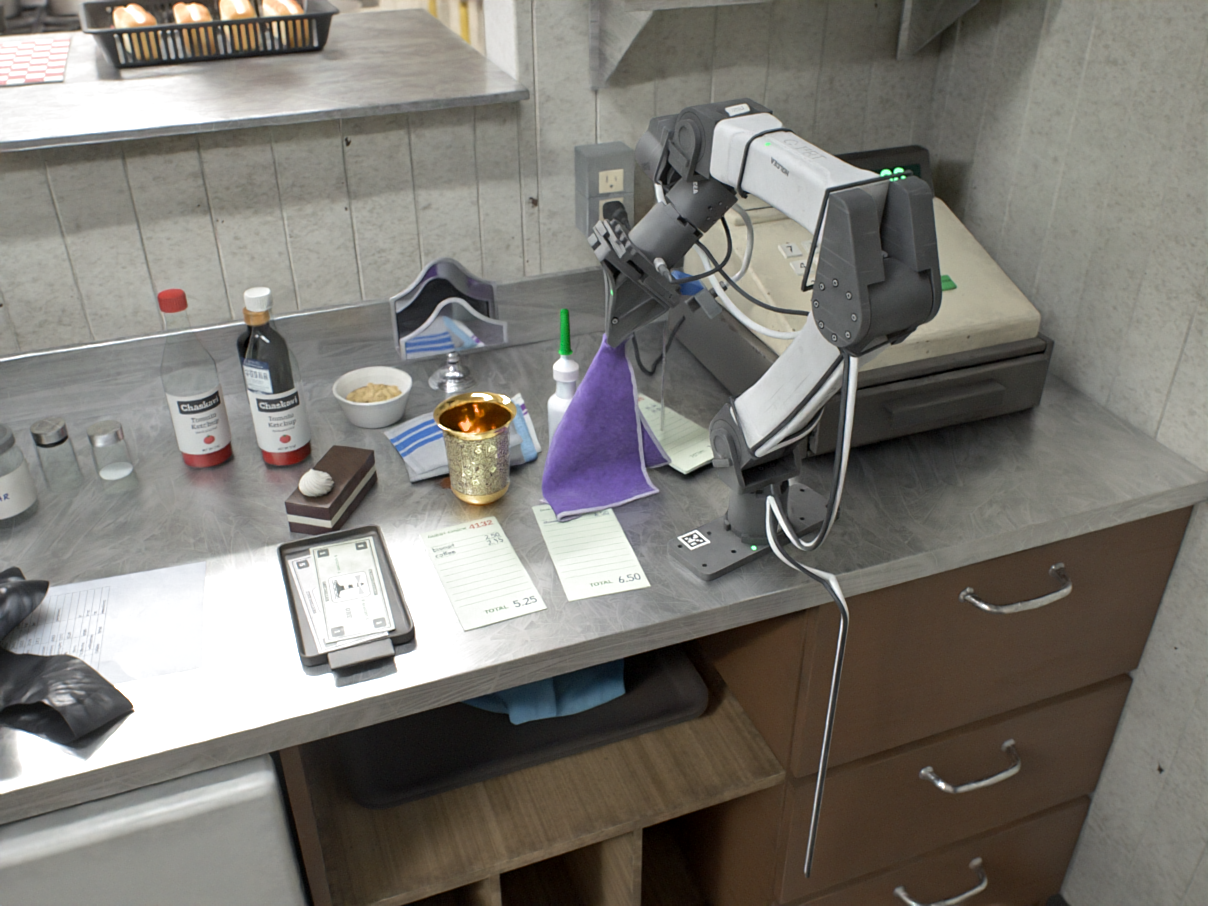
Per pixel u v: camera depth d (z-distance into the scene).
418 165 1.412
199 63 1.466
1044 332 1.514
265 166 1.344
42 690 0.953
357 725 0.995
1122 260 1.359
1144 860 1.528
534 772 1.321
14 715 0.961
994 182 1.551
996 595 1.265
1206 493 1.295
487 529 1.198
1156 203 1.294
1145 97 1.280
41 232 1.289
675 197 1.091
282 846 1.011
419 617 1.076
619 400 1.211
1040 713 1.427
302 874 1.168
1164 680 1.428
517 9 1.359
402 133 1.384
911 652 1.260
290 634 1.055
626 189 1.478
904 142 1.665
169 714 0.966
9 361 1.334
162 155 1.295
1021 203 1.508
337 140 1.359
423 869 1.205
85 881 0.944
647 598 1.100
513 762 1.293
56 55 1.493
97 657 1.027
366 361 1.506
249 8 1.502
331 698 0.982
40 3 3.879
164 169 1.303
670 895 1.711
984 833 1.546
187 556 1.159
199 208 1.340
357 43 1.571
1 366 1.333
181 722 0.958
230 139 1.313
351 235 1.426
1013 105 1.486
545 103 1.432
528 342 1.583
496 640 1.047
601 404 1.207
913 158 1.492
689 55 1.470
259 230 1.380
